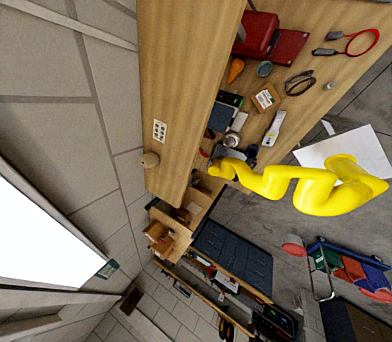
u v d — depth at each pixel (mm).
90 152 421
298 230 2100
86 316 1262
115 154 508
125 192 695
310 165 770
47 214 364
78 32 266
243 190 1100
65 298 718
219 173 676
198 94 358
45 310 675
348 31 472
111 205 656
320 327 2409
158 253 1114
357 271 1616
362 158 646
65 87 293
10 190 271
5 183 259
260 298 2187
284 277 3012
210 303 2137
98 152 444
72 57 277
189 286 2248
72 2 241
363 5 433
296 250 2055
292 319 3814
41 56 244
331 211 376
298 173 379
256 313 3781
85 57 294
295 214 1966
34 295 516
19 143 281
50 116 299
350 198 373
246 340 2070
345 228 1724
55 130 319
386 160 610
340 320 2268
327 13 472
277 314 3874
